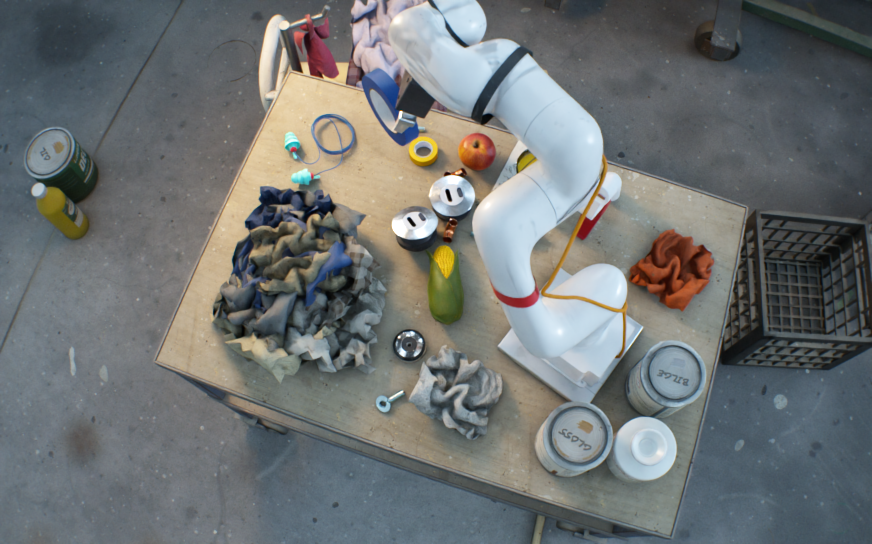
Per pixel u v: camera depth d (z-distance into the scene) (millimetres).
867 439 1979
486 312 1336
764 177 2263
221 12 2485
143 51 2435
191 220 2217
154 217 2221
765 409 2016
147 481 1953
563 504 1222
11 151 2311
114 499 1934
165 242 2193
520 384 1292
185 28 2465
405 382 1294
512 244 900
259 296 1271
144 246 2189
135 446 1986
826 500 1923
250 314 1262
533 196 898
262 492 1948
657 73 2391
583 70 2392
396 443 1258
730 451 1978
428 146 1442
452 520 1925
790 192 2246
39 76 2413
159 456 1978
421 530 1916
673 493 1225
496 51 874
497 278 946
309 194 1351
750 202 2233
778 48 2436
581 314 1024
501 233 895
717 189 2248
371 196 1413
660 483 1231
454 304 1284
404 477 1964
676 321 1328
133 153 2298
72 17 2500
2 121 2353
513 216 892
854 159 2289
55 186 2113
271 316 1231
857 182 2260
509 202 896
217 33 2454
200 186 2255
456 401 1242
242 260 1302
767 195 2241
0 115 2362
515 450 1253
